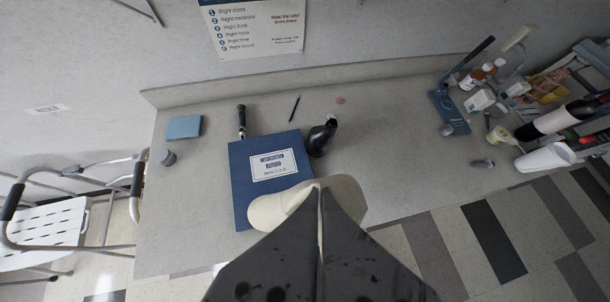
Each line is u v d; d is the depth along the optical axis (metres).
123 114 0.705
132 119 0.742
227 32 0.512
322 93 0.770
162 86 0.633
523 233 1.371
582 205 1.490
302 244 0.059
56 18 0.386
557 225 1.405
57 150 0.800
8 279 1.096
